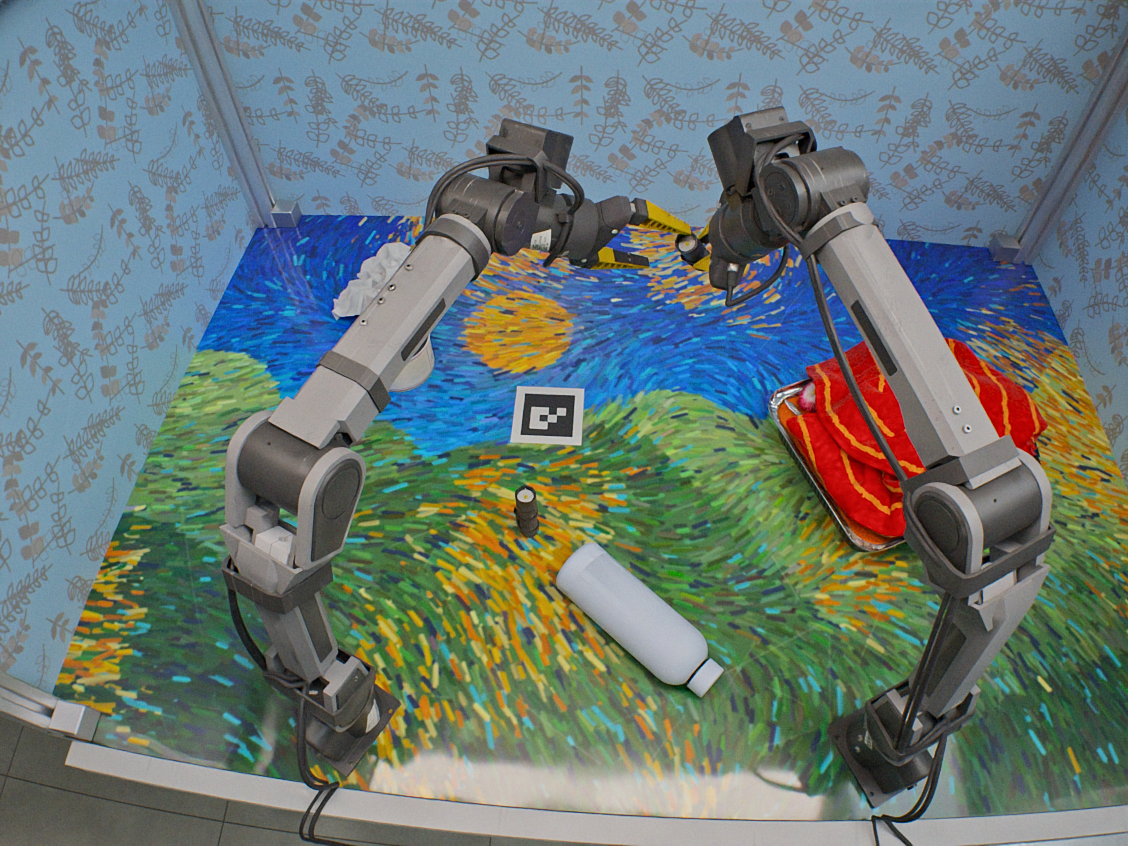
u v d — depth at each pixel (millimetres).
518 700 777
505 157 601
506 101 1074
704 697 775
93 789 1433
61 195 762
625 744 747
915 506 489
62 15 717
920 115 1025
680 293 1148
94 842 1364
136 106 883
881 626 817
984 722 743
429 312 547
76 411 818
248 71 1047
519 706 773
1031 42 903
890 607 831
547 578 864
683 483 940
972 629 490
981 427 467
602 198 1214
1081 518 892
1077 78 934
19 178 691
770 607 836
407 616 836
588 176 1179
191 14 930
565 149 646
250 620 831
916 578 852
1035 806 683
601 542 891
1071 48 899
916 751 584
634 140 1115
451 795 716
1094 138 979
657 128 1093
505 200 585
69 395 804
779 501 921
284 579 491
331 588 857
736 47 972
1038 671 773
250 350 1089
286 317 1130
